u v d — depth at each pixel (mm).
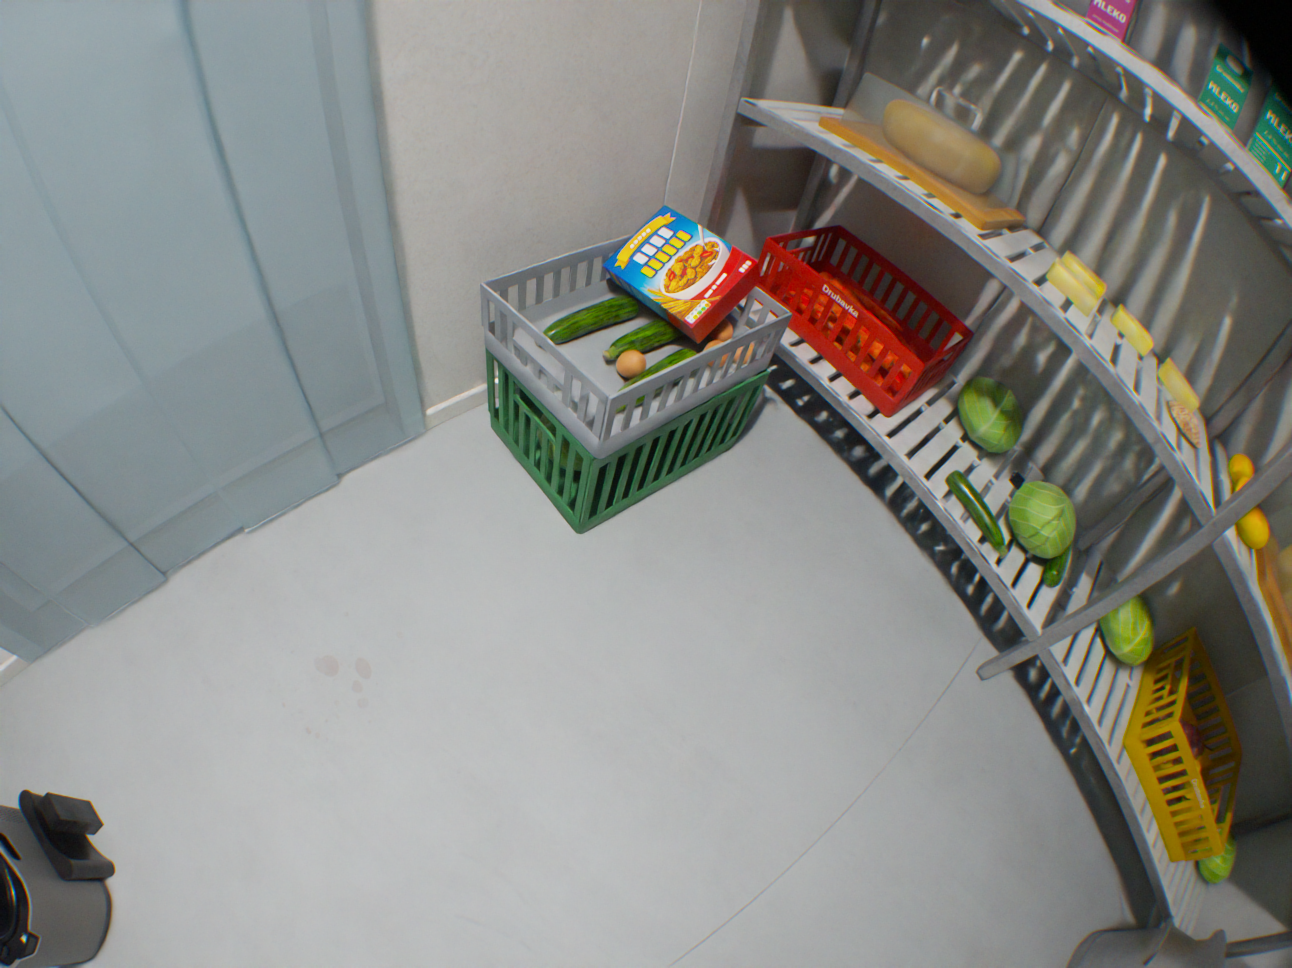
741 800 749
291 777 743
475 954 634
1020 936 572
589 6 488
